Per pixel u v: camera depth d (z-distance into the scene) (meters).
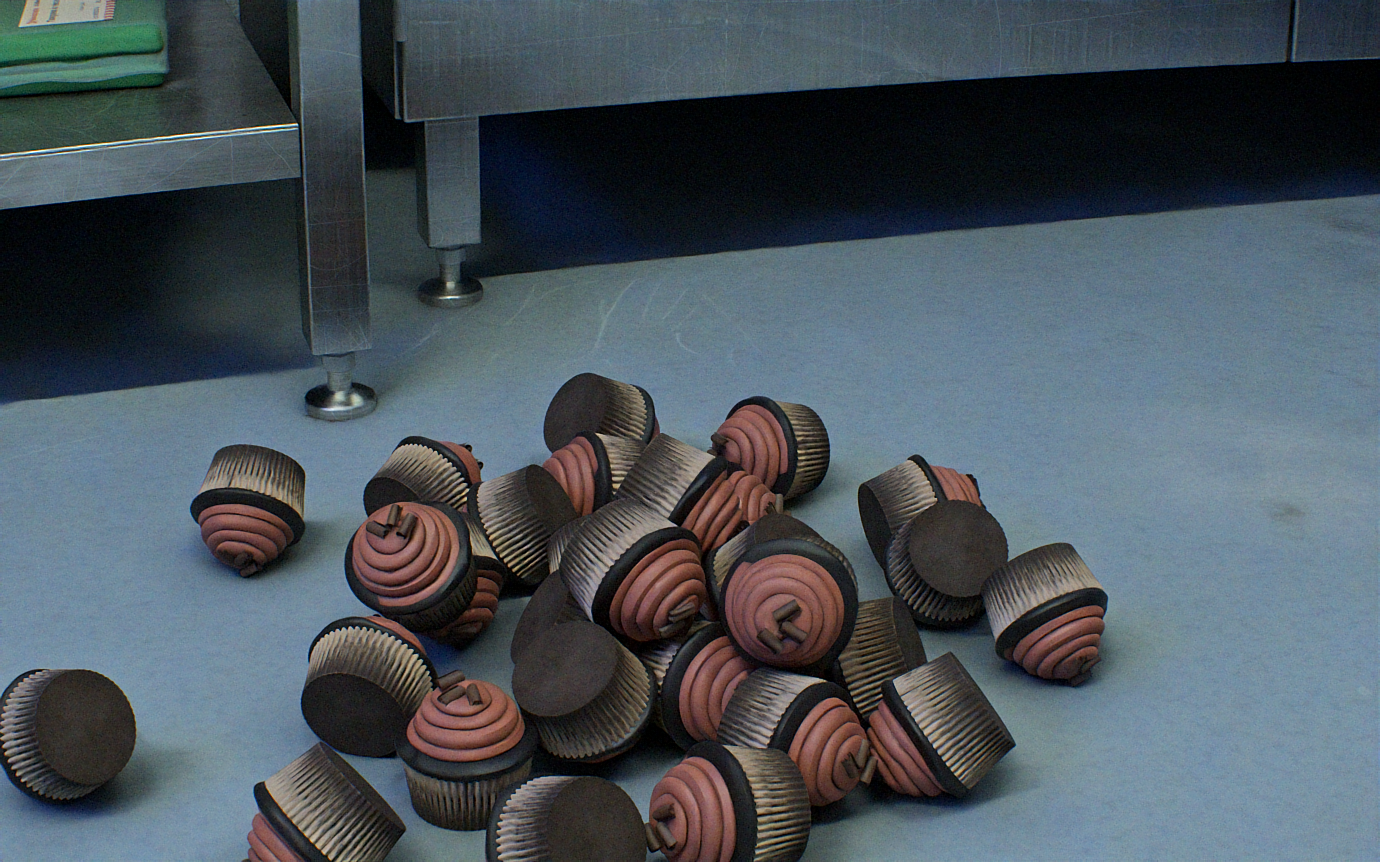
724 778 0.954
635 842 0.944
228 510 1.219
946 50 1.633
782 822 0.956
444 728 1.003
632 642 1.103
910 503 1.222
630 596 1.044
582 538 1.059
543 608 1.108
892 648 1.061
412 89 1.517
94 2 1.499
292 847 0.926
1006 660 1.154
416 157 1.615
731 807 0.947
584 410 1.331
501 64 1.530
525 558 1.204
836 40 1.602
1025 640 1.123
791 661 1.027
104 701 1.010
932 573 1.161
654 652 1.073
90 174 1.327
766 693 1.014
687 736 1.062
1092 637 1.124
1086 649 1.123
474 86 1.530
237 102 1.403
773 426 1.302
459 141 1.587
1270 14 1.708
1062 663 1.124
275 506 1.224
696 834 0.947
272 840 0.933
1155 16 1.677
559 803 0.923
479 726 1.001
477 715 1.004
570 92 1.554
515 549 1.200
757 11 1.574
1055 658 1.120
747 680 1.024
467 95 1.531
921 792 1.032
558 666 1.040
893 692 1.026
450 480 1.244
